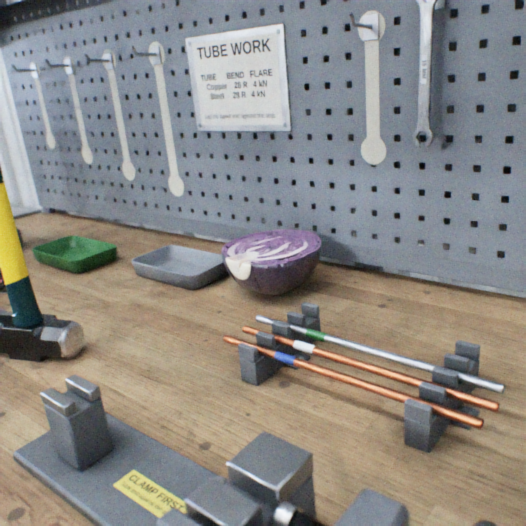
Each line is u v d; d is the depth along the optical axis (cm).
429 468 45.0
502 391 49.1
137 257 95.4
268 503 33.7
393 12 69.4
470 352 54.4
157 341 70.7
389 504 29.0
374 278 84.5
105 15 104.8
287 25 79.9
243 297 81.9
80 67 115.4
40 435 53.8
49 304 85.9
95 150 129.5
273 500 33.2
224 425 52.8
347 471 45.5
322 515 41.3
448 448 47.1
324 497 43.0
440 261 76.8
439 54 67.5
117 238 118.3
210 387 59.4
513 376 56.4
